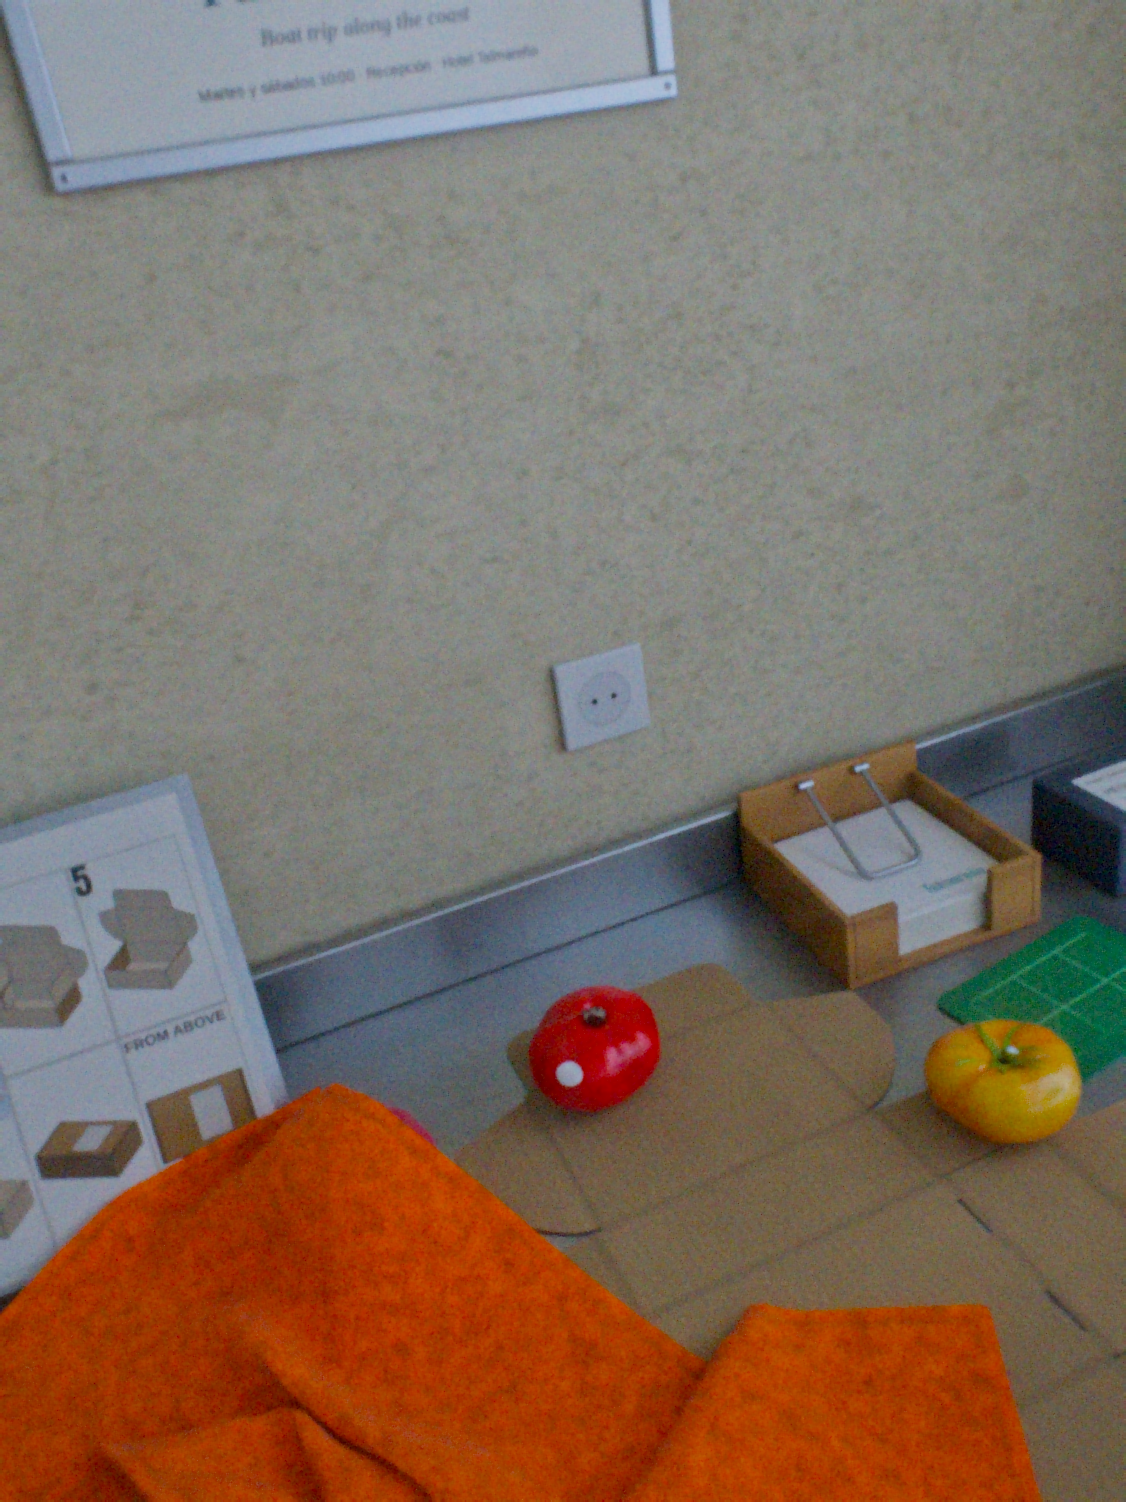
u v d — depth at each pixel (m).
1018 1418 0.676
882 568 1.168
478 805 1.091
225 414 0.892
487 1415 0.722
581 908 1.132
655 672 1.112
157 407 0.873
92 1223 0.873
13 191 0.793
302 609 0.966
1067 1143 0.847
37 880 0.896
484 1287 0.786
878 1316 0.744
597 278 0.961
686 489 1.058
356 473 0.944
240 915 1.041
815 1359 0.723
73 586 0.894
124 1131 0.894
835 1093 0.920
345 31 0.828
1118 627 1.316
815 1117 0.901
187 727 0.965
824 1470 0.656
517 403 0.973
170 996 0.912
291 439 0.916
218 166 0.823
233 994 0.924
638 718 1.112
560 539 1.029
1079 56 1.053
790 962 1.069
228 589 0.938
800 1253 0.798
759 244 1.003
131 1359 0.796
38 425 0.848
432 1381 0.750
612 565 1.057
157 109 0.803
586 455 1.011
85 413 0.856
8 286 0.811
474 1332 0.771
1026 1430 0.674
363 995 1.075
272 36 0.813
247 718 0.981
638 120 0.930
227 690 0.966
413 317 0.918
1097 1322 0.725
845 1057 0.952
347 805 1.042
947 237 1.067
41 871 0.897
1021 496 1.201
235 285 0.864
